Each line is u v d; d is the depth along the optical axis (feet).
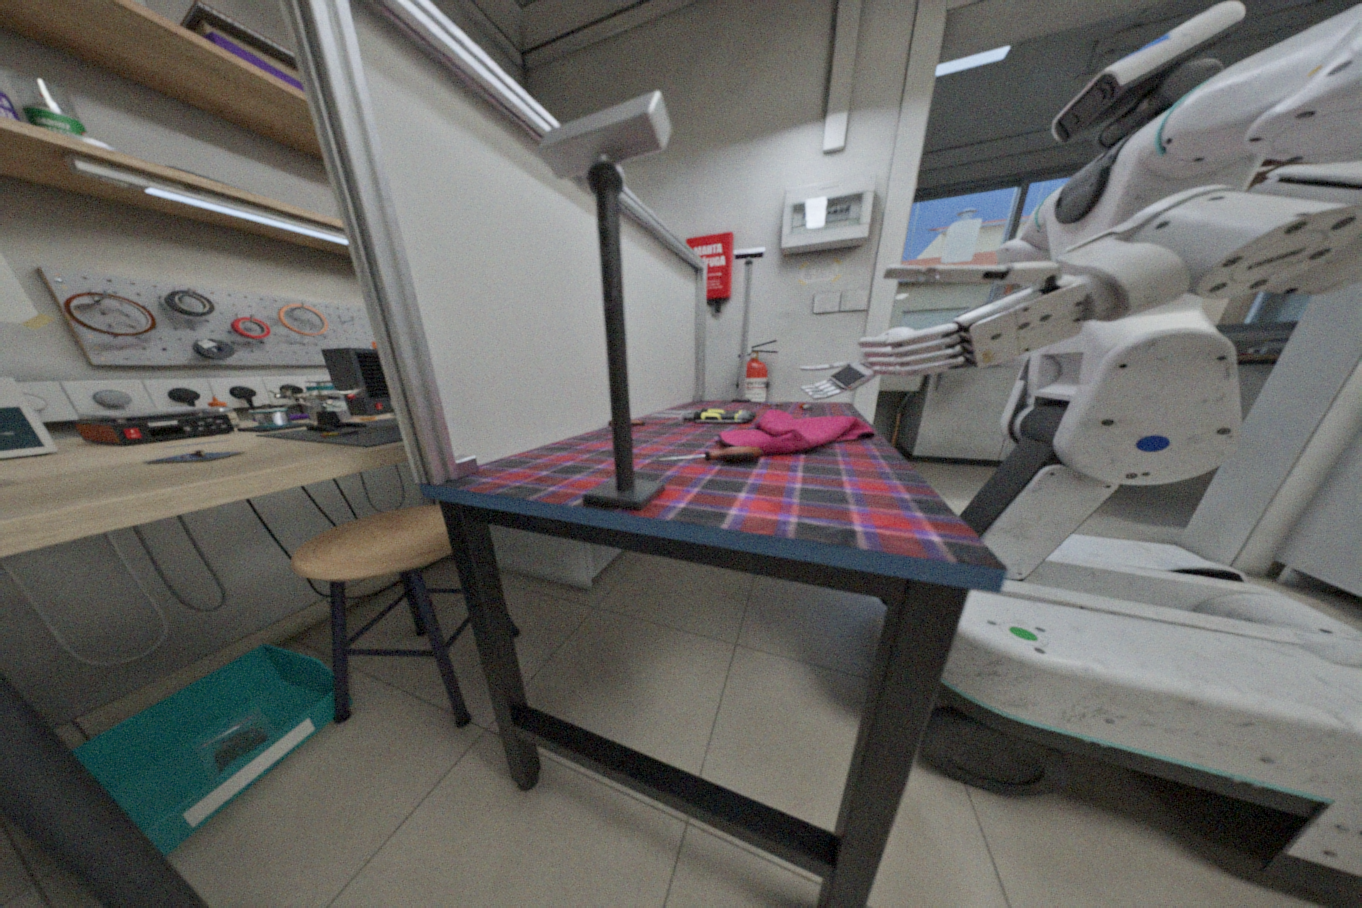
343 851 1.741
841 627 3.156
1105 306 1.014
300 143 2.813
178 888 1.306
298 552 2.117
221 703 2.412
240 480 1.209
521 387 1.781
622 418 1.052
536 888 1.604
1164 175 1.352
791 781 1.996
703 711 2.412
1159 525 4.955
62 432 2.108
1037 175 7.421
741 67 3.998
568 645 3.013
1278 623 1.815
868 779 1.056
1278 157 1.094
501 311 1.620
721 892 1.580
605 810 1.882
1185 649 1.613
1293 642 1.640
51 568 2.122
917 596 0.829
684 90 4.256
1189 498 5.880
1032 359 2.070
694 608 3.444
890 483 1.244
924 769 2.042
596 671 2.749
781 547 0.881
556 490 1.242
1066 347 1.789
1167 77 1.353
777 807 1.880
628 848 1.731
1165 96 1.366
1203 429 1.493
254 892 1.609
